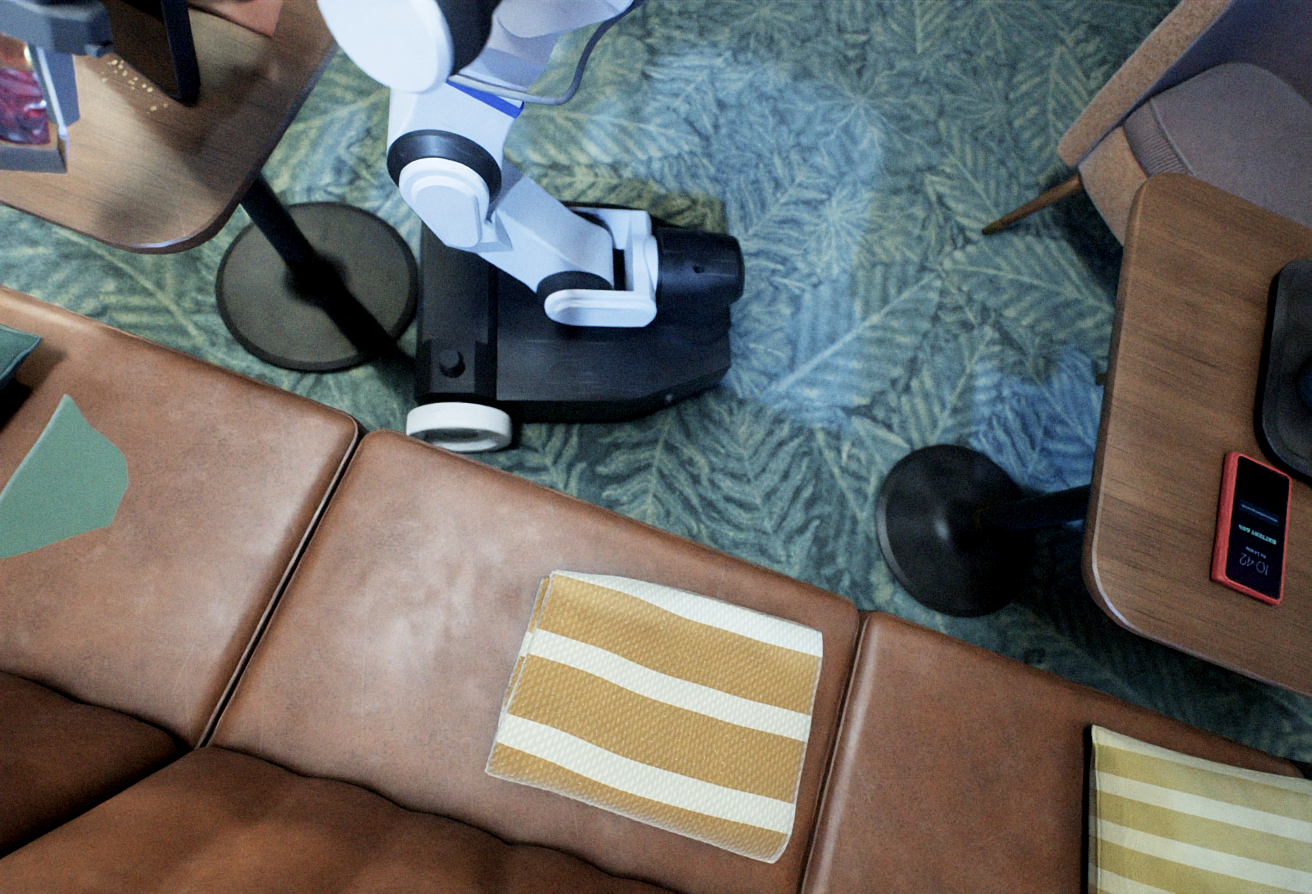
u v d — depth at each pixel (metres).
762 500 1.375
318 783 0.687
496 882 0.647
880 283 1.564
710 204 1.536
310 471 0.813
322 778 0.704
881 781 0.837
